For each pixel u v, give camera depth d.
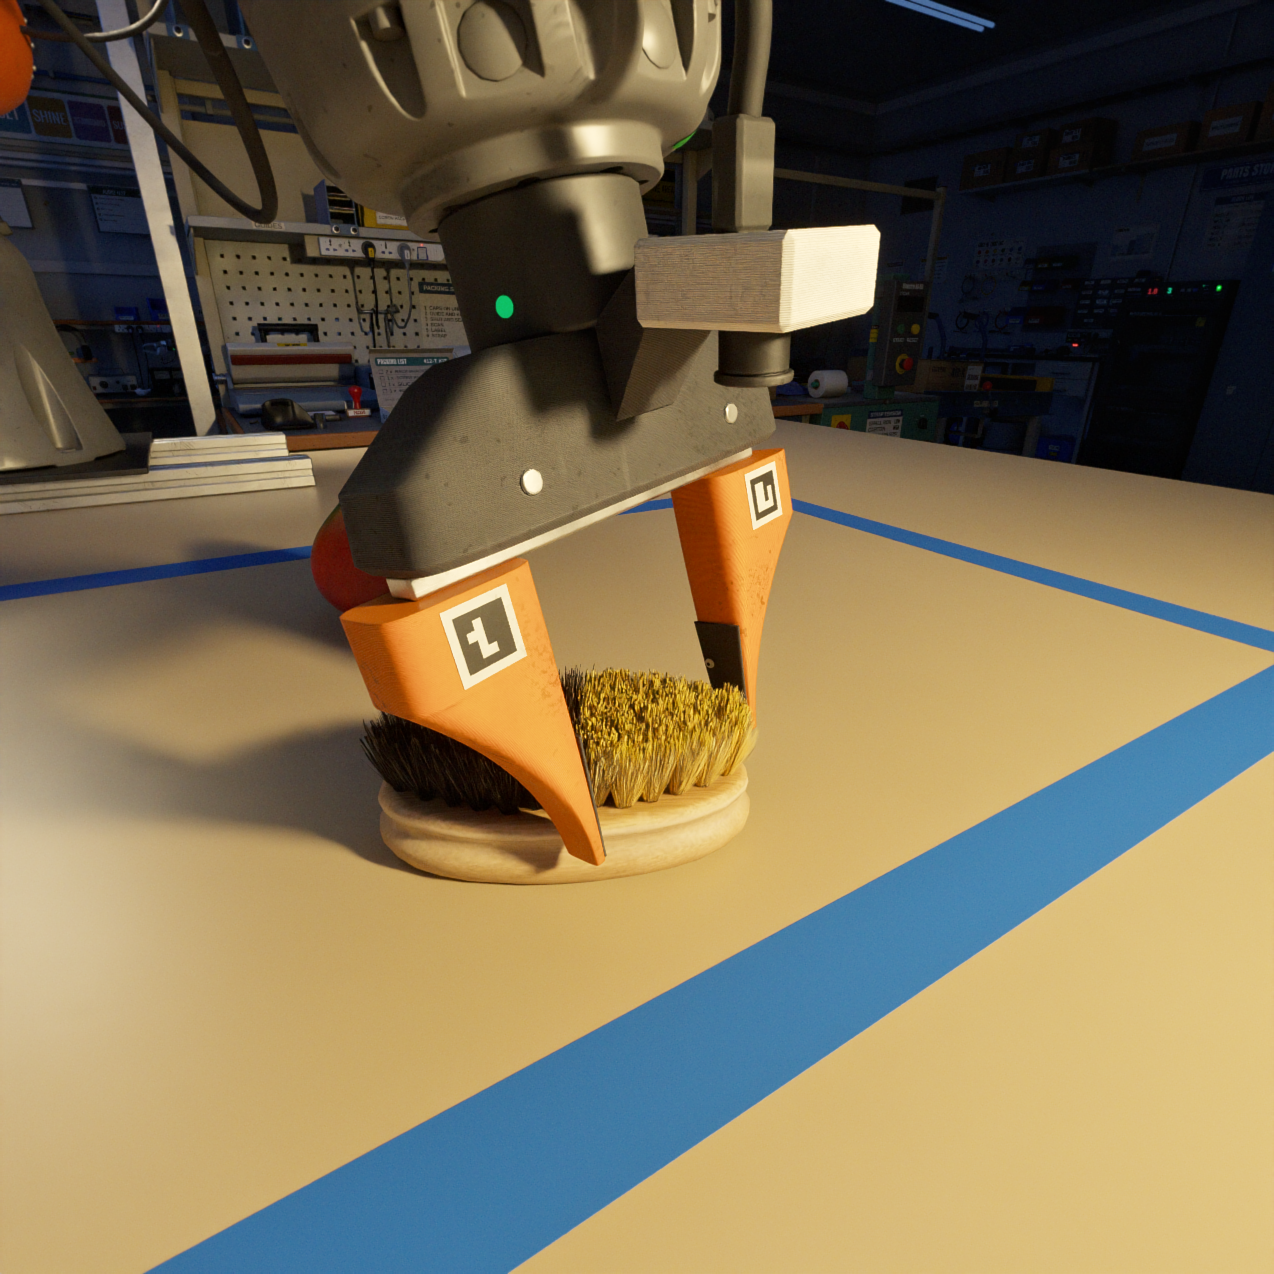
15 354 0.648
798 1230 0.137
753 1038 0.173
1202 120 4.531
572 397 0.163
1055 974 0.191
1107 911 0.212
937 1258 0.133
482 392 0.147
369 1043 0.172
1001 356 5.349
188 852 0.234
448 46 0.123
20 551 0.542
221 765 0.280
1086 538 0.595
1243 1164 0.148
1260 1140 0.152
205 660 0.368
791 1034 0.174
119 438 0.753
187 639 0.392
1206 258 4.652
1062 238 5.360
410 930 0.204
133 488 0.690
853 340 7.189
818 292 0.130
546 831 0.210
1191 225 4.684
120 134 3.976
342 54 0.128
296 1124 0.154
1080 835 0.244
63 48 3.758
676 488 0.213
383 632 0.144
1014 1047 0.172
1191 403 4.419
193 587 0.470
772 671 0.360
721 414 0.203
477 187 0.146
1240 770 0.281
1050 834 0.244
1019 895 0.218
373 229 1.806
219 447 0.890
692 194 2.489
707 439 0.200
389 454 0.150
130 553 0.539
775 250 0.121
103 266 4.115
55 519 0.632
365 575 0.375
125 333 4.280
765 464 0.231
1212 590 0.477
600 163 0.149
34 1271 0.130
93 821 0.248
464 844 0.216
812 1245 0.134
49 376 0.674
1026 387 3.000
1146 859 0.233
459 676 0.154
